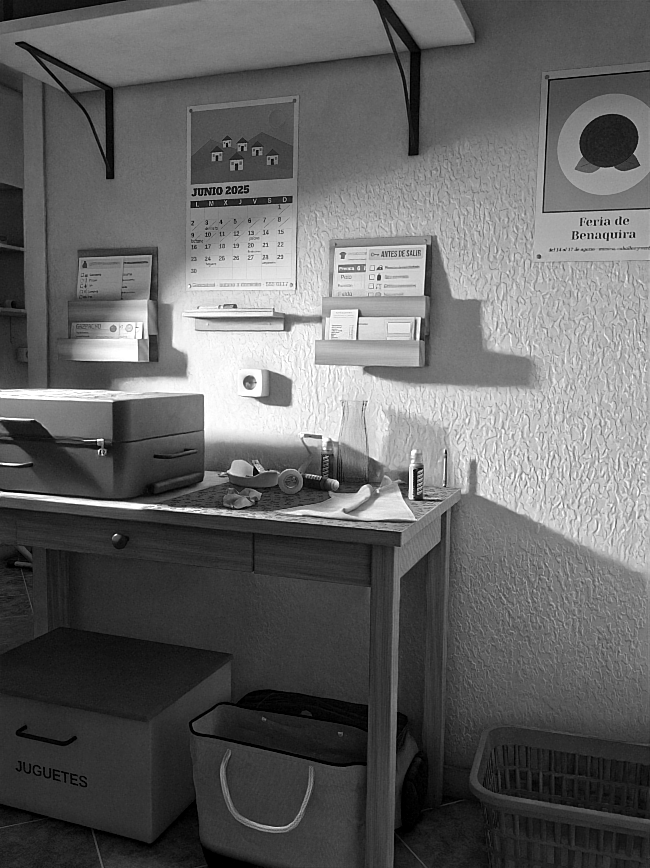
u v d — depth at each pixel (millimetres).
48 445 1741
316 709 1930
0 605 3482
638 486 1804
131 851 1768
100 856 1748
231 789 1650
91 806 1826
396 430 1992
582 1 1761
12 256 3906
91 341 2170
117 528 1685
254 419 2126
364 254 1970
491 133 1853
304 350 2060
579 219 1800
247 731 1803
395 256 1940
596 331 1808
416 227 1932
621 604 1838
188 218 2145
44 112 2280
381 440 2008
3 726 1899
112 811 1806
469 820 1905
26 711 1871
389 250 1946
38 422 1745
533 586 1905
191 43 1871
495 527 1925
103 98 2208
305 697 2005
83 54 1948
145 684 1894
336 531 1478
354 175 1976
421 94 1902
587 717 1886
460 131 1877
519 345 1870
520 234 1849
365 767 1550
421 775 1860
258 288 2090
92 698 1812
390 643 1486
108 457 1689
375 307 1931
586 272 1805
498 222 1864
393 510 1623
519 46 1815
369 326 1931
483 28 1839
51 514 1742
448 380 1936
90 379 2299
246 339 2115
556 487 1867
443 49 1875
